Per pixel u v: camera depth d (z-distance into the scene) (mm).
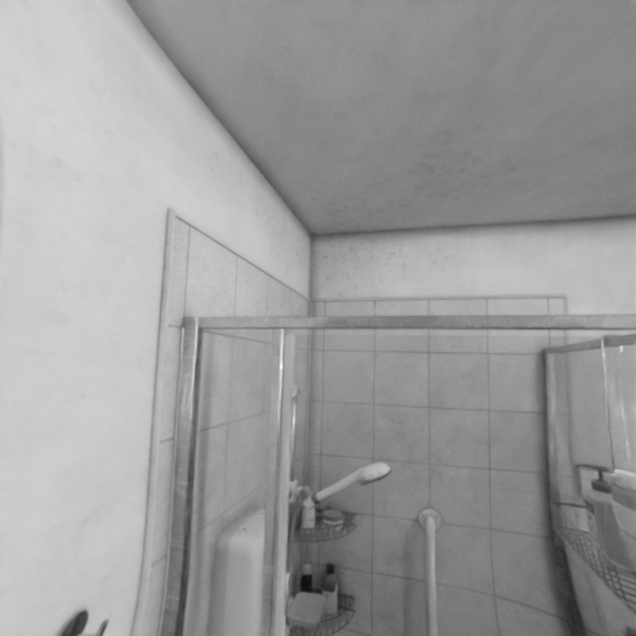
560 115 845
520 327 593
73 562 525
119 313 595
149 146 659
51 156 487
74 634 532
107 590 581
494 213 1365
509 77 738
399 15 617
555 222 1418
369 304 1547
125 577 611
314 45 671
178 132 739
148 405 660
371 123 883
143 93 646
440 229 1519
